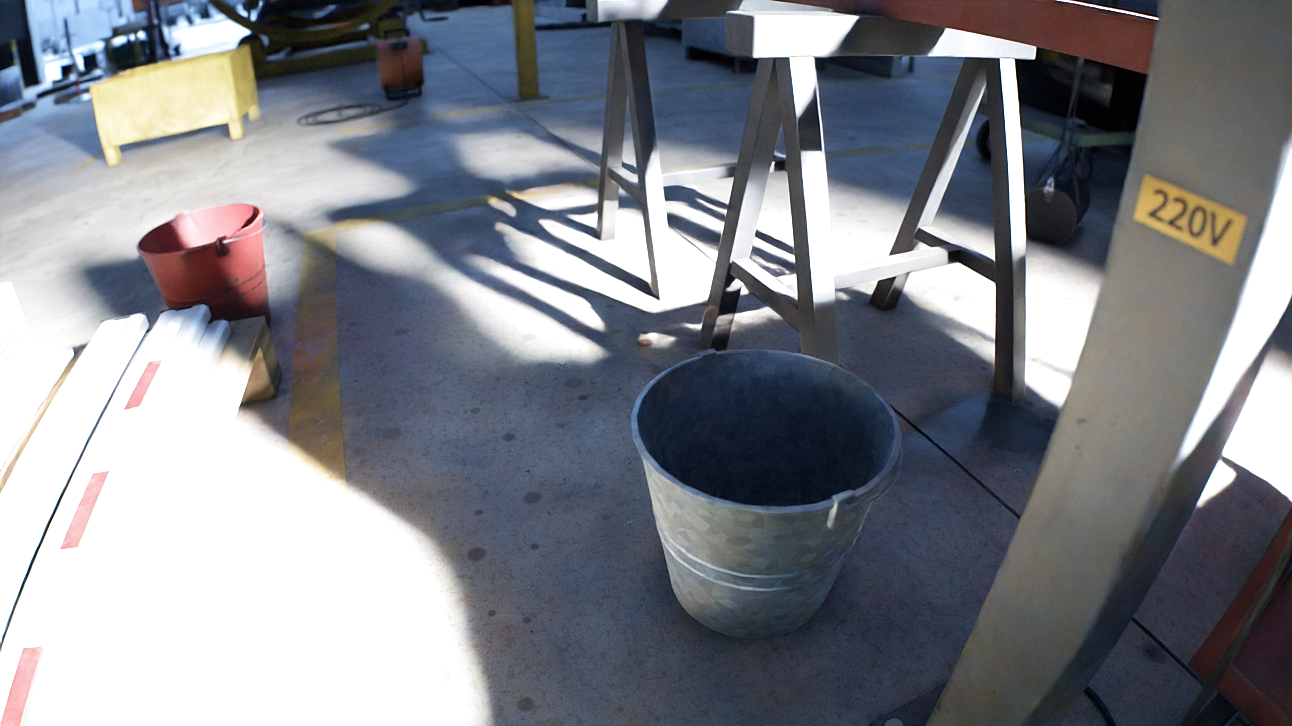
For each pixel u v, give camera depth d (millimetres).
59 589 594
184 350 1046
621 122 1672
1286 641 550
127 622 635
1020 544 512
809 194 985
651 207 1547
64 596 585
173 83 3076
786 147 996
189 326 1110
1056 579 480
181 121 3181
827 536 699
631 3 1430
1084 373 431
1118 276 392
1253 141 288
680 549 764
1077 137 2141
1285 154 273
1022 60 2450
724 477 963
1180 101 323
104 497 725
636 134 1519
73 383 947
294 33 5497
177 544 746
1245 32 274
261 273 1449
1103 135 2183
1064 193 1836
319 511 1005
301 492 1040
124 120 3054
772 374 908
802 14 924
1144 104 347
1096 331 416
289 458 1113
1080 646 467
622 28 1462
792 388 907
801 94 951
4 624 550
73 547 650
